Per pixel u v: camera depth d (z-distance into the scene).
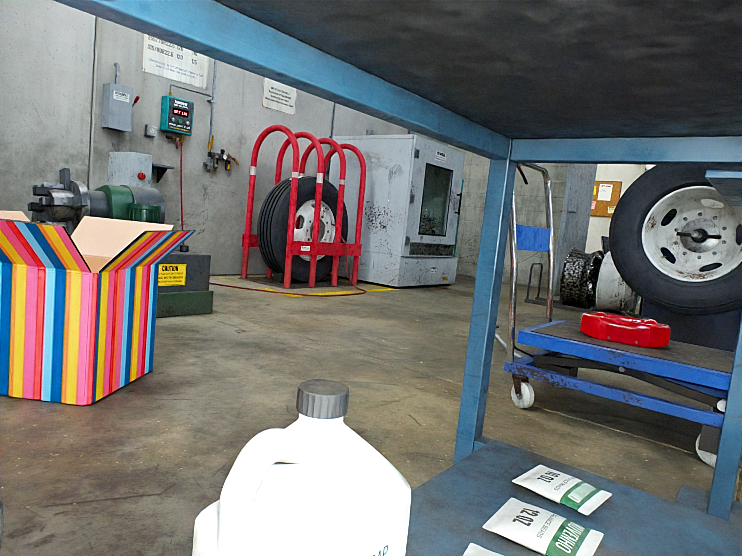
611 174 9.652
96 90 3.926
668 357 1.774
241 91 4.931
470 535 0.762
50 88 3.686
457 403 2.020
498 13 0.484
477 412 1.159
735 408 1.106
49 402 1.636
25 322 1.614
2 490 1.140
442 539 0.745
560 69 0.625
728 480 1.116
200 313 3.170
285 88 5.335
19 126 3.573
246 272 4.987
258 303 3.750
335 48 0.632
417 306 4.370
